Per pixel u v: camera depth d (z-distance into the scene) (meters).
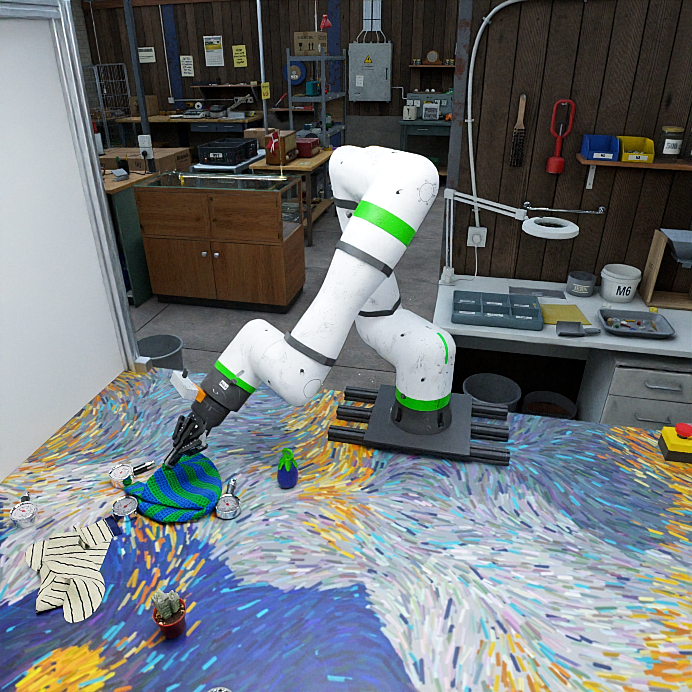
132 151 6.777
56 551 1.019
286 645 0.862
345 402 1.473
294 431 1.362
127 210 3.833
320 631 0.884
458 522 1.092
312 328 1.016
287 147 4.995
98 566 0.995
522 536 1.056
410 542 1.048
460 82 2.241
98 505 1.137
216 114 7.960
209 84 8.143
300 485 1.192
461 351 2.852
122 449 1.301
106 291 1.500
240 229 3.686
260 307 3.984
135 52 3.678
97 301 1.471
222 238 3.751
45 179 1.232
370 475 1.218
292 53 7.734
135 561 1.009
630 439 1.317
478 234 2.492
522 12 2.070
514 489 1.172
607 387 2.161
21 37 1.108
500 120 2.280
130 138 8.938
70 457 1.274
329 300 1.015
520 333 2.082
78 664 0.828
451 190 2.327
